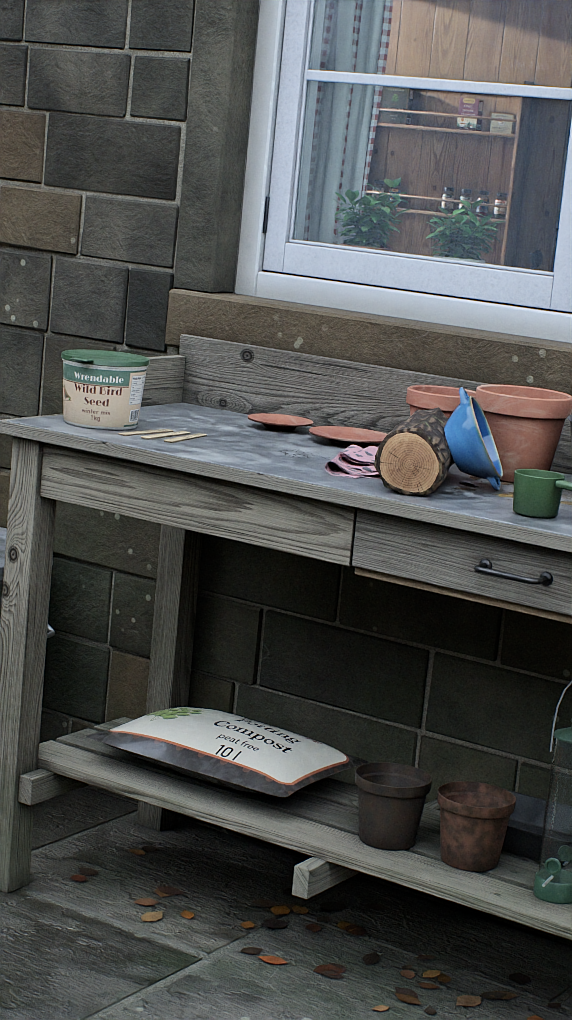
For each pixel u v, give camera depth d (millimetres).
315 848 3209
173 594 3803
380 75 3650
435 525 2957
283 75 3751
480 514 2904
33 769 3507
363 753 3706
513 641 3502
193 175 3772
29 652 3437
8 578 3426
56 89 3934
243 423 3592
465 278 3584
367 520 3022
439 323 3598
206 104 3738
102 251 3920
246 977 3253
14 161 4018
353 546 3051
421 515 2934
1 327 4088
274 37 3736
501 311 3535
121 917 3450
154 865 3707
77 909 3473
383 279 3679
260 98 3768
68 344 3988
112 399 3350
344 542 3050
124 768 3502
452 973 3352
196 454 3201
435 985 3283
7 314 4068
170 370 3742
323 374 3610
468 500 3012
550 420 3182
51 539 3431
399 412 3530
